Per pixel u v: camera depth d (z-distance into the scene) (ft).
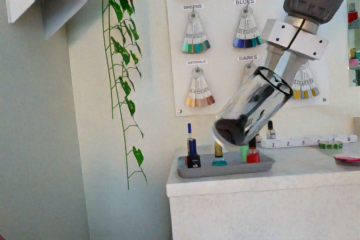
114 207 3.602
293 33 1.751
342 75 3.359
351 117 3.401
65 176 3.097
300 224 2.006
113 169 3.556
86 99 3.485
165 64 3.414
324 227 2.003
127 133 3.508
